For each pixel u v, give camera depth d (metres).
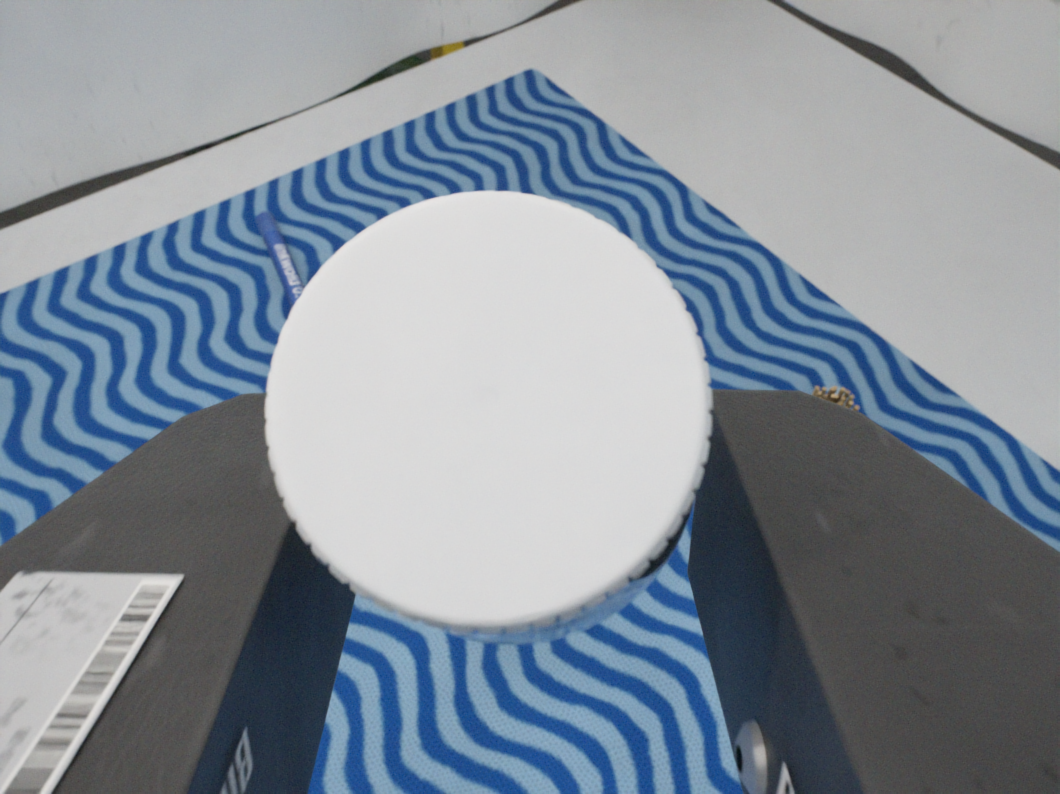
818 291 0.467
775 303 0.462
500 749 0.325
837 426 0.090
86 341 0.437
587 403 0.060
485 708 0.333
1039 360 0.443
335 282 0.062
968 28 0.545
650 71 0.587
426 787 0.316
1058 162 1.929
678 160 0.532
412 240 0.063
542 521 0.059
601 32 0.614
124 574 0.069
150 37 0.474
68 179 0.504
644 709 0.334
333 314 0.062
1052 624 0.065
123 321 0.445
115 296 0.455
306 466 0.060
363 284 0.062
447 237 0.063
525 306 0.062
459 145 0.535
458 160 0.527
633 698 0.337
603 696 0.337
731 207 0.508
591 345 0.061
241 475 0.082
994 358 0.443
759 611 0.075
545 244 0.062
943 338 0.451
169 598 0.067
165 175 0.514
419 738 0.327
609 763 0.323
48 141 0.484
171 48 0.484
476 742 0.326
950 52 0.562
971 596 0.068
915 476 0.082
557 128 0.547
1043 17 0.507
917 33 0.582
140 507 0.078
